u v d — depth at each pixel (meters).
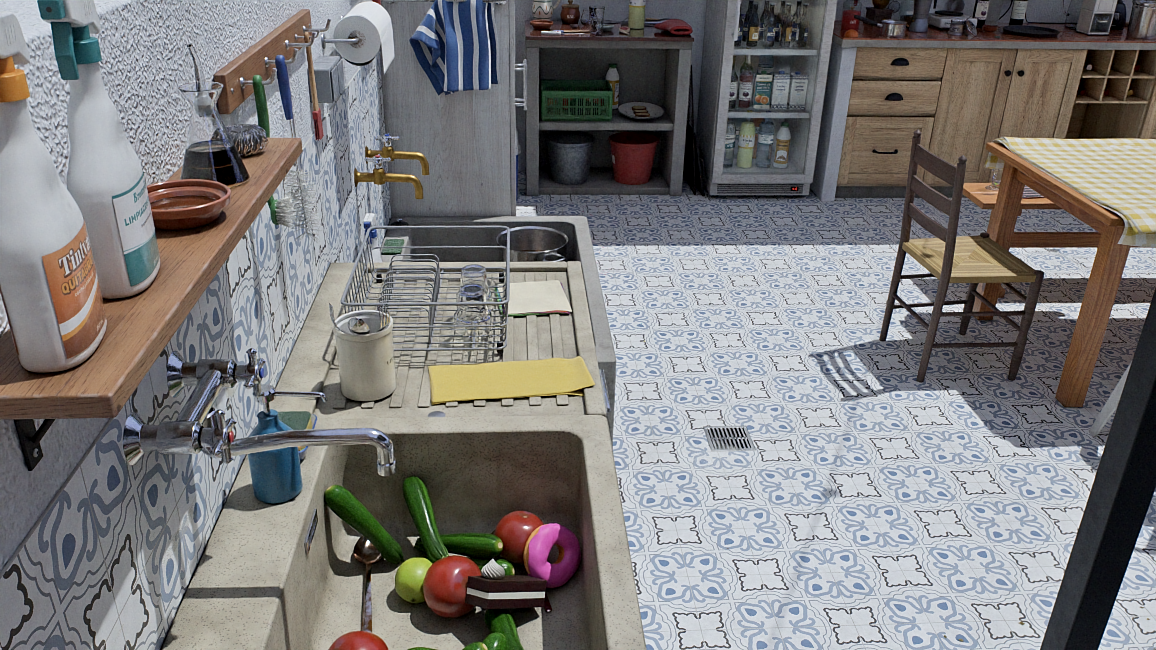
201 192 1.098
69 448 0.935
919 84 5.215
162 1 1.195
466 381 1.770
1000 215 3.875
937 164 3.343
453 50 3.006
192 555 1.274
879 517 2.839
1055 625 1.998
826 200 5.469
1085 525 1.889
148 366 0.800
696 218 5.166
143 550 1.107
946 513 2.863
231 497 1.427
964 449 3.179
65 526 0.917
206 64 1.364
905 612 2.481
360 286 1.992
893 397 3.479
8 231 0.701
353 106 2.590
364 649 1.312
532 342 1.923
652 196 5.486
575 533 1.658
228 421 1.109
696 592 2.532
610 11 5.502
